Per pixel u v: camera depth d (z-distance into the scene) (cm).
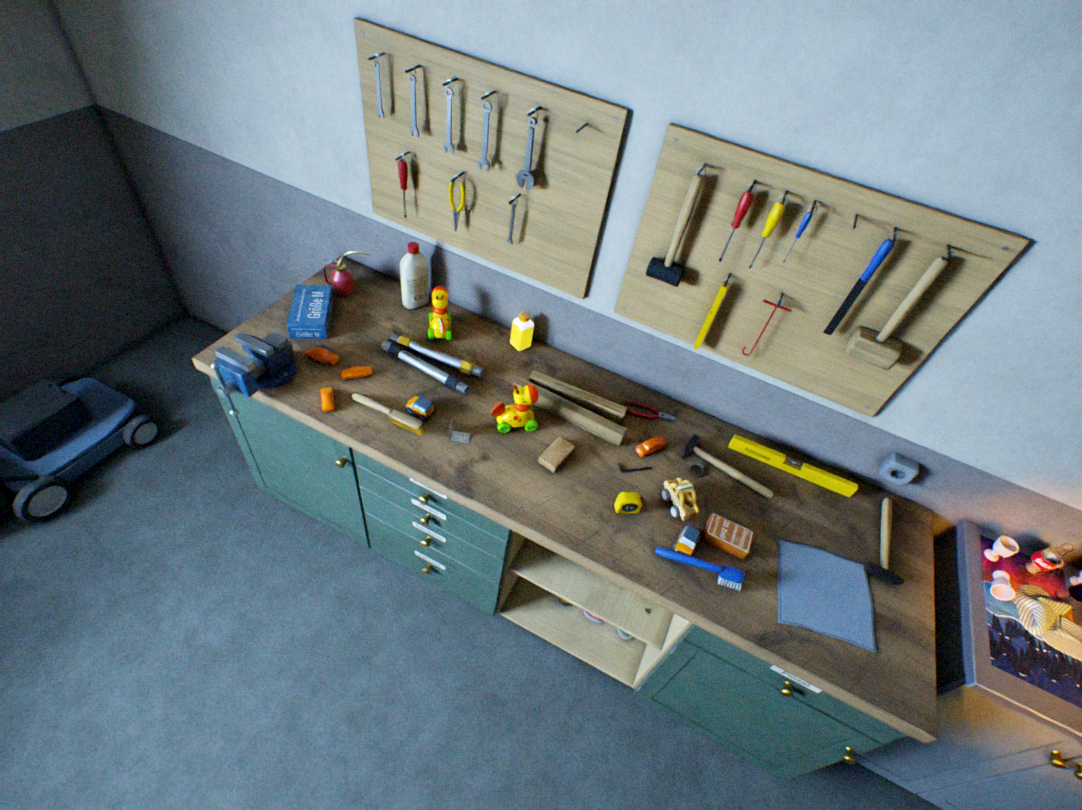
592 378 200.1
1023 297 132.8
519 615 217.3
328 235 223.9
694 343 178.4
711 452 184.9
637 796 194.0
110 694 192.7
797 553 163.6
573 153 155.8
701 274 162.2
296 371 183.2
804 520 172.0
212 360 181.4
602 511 164.0
